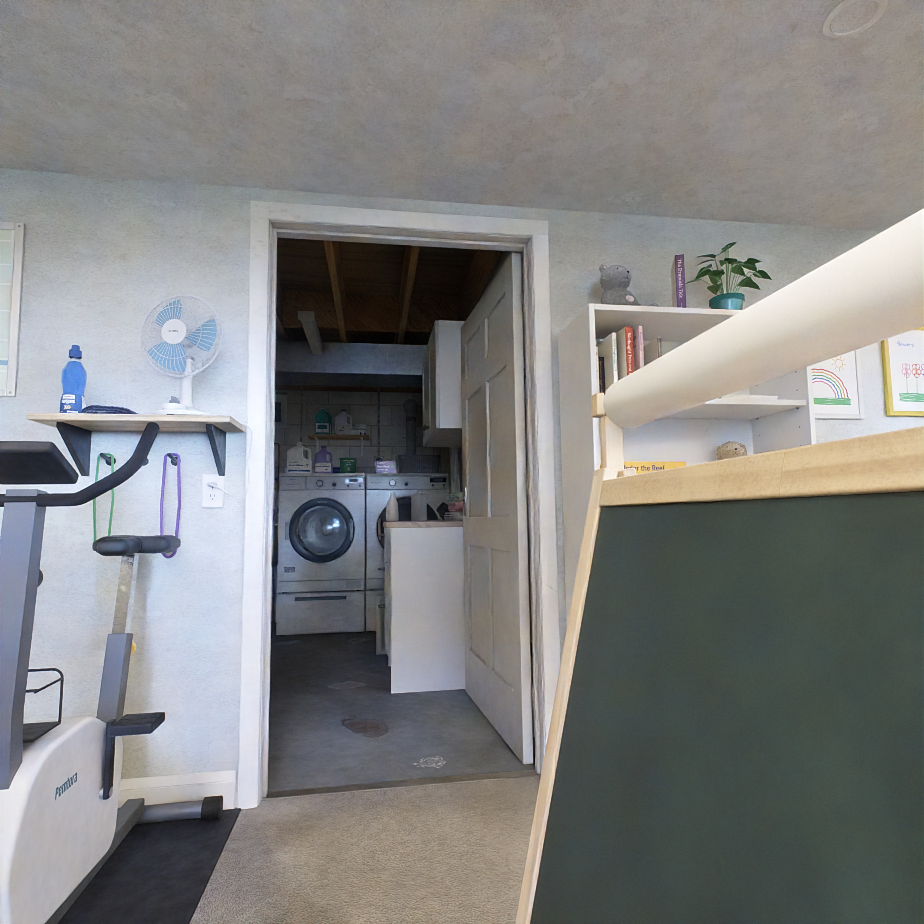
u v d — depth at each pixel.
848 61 1.554
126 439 1.947
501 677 2.486
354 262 3.523
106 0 1.345
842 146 1.909
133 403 1.961
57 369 1.935
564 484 2.120
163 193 2.041
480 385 2.824
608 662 0.606
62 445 1.916
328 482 4.789
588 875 0.551
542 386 2.171
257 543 1.965
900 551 0.305
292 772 2.145
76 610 1.876
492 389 2.664
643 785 0.492
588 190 2.134
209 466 1.979
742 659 0.405
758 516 0.422
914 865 0.265
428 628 3.151
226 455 1.991
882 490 0.320
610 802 0.540
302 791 1.988
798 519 0.382
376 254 3.420
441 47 1.482
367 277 3.742
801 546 0.374
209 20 1.398
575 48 1.492
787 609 0.374
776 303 0.408
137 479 1.941
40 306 1.946
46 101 1.661
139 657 1.891
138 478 1.941
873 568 0.319
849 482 0.341
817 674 0.340
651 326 2.065
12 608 1.150
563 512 2.131
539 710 2.113
